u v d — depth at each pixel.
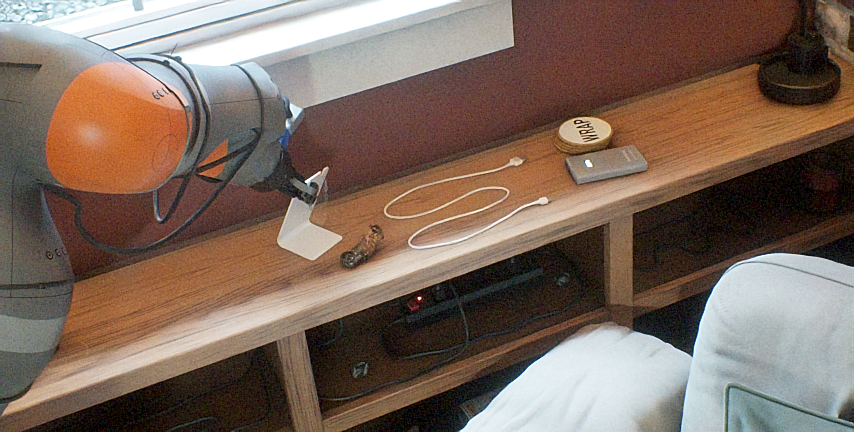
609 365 1.737
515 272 2.051
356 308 1.738
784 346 1.493
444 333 1.988
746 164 1.939
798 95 2.031
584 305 2.015
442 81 1.939
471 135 2.016
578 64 2.040
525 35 1.964
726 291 1.557
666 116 2.056
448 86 1.948
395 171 1.986
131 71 1.069
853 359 1.428
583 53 2.033
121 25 1.731
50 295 1.082
